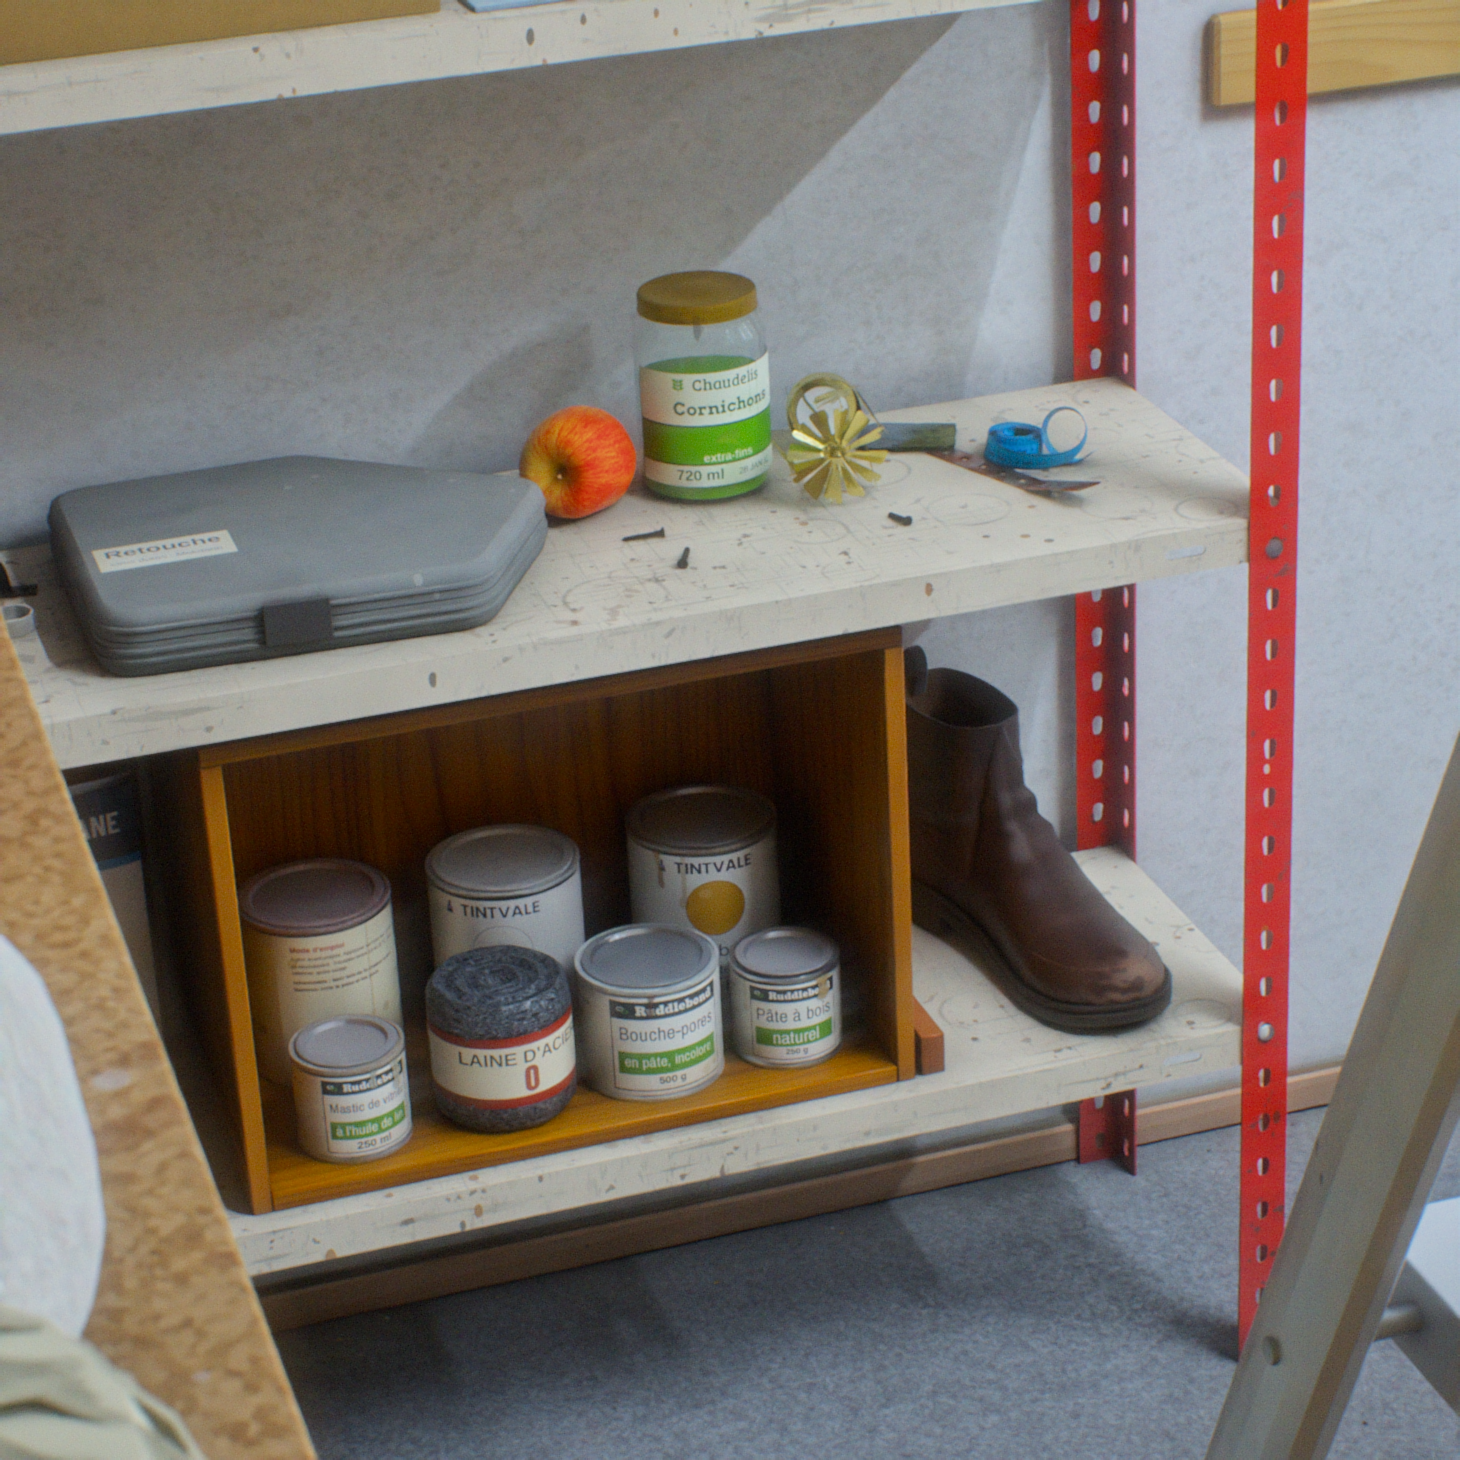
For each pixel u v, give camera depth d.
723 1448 2.716
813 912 2.745
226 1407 0.331
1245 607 2.911
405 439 2.635
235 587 2.349
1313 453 2.874
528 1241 2.919
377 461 2.635
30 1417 0.230
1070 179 2.717
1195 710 2.934
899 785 2.515
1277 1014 2.663
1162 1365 2.785
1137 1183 3.019
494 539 2.404
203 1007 2.610
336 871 2.643
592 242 2.620
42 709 2.303
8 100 2.123
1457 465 2.920
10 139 2.463
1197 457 2.604
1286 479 2.487
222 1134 2.588
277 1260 2.487
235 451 2.599
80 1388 0.234
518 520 2.438
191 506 2.483
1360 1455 2.672
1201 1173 3.028
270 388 2.589
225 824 2.370
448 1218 2.516
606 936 2.612
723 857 2.648
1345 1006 3.098
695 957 2.584
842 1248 2.952
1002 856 2.726
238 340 2.567
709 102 2.606
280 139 2.520
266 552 2.401
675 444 2.544
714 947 2.592
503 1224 2.924
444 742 2.691
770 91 2.617
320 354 2.590
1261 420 2.463
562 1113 2.569
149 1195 0.364
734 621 2.403
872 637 2.463
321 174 2.539
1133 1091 2.996
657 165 2.612
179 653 2.336
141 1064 0.388
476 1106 2.537
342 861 2.650
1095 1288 2.883
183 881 2.595
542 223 2.603
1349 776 3.006
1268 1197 2.727
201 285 2.544
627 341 2.658
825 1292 2.896
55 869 0.430
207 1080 2.621
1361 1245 0.901
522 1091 2.532
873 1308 2.873
